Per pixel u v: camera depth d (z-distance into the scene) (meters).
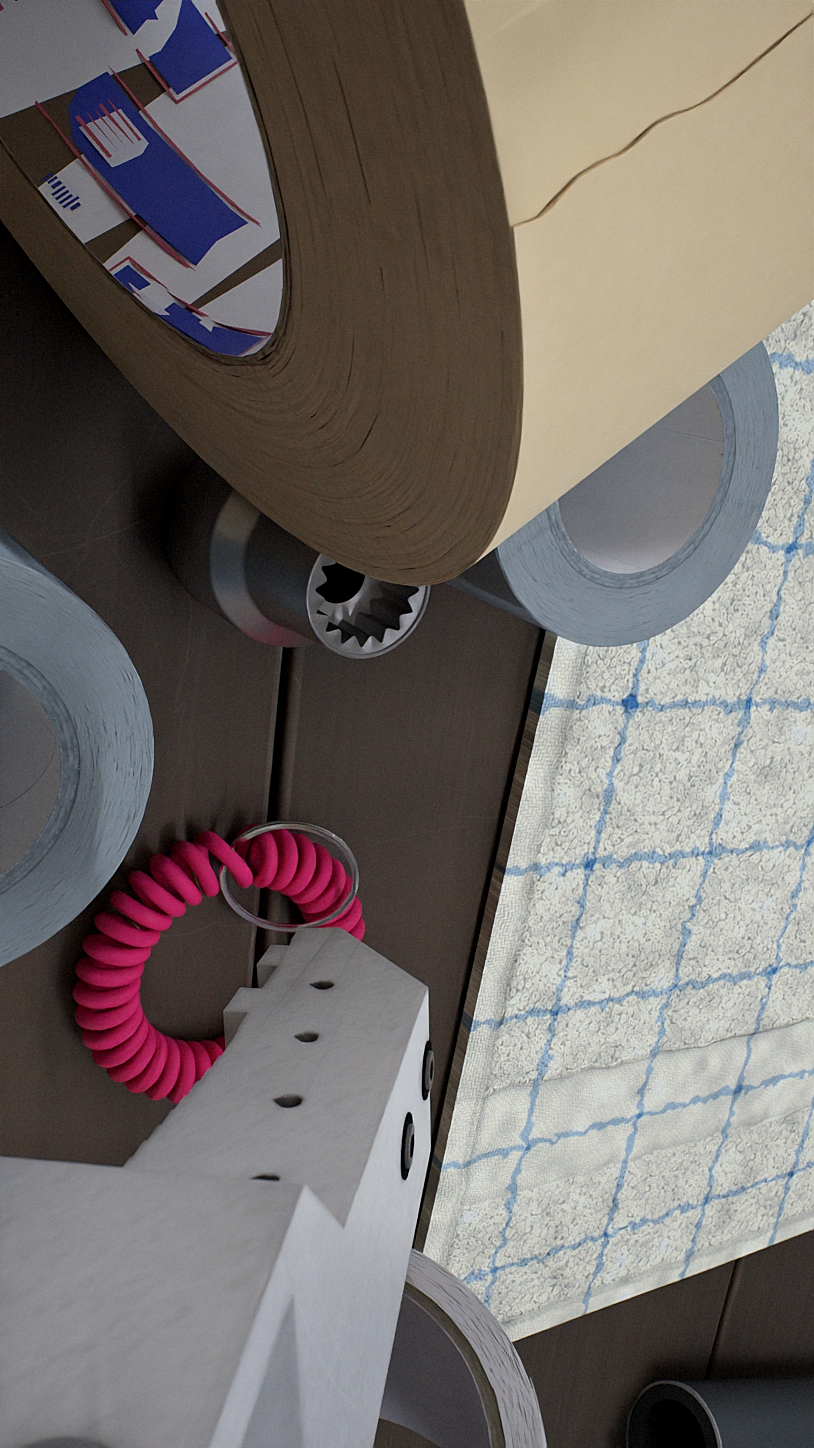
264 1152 0.079
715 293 0.083
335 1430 0.070
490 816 0.248
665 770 0.265
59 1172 0.061
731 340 0.094
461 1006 0.263
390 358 0.087
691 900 0.285
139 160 0.137
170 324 0.127
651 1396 0.359
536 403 0.076
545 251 0.066
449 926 0.253
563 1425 0.345
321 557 0.158
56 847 0.144
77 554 0.184
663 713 0.258
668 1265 0.337
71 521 0.182
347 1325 0.072
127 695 0.142
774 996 0.318
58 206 0.135
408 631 0.169
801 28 0.069
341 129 0.071
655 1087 0.304
